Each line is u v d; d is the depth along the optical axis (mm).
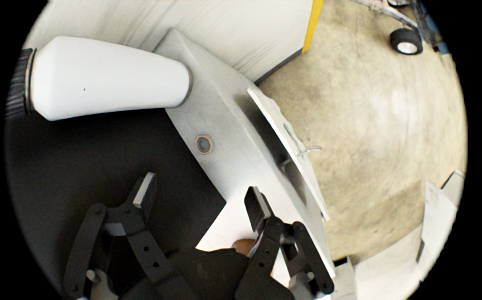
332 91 733
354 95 685
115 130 132
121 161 122
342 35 614
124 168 122
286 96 839
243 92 345
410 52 367
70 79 53
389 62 525
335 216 874
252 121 255
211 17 218
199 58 201
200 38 260
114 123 134
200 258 57
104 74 78
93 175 91
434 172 447
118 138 131
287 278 221
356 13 519
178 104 195
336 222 879
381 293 716
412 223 576
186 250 60
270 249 65
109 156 113
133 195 82
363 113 685
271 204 195
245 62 494
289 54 659
